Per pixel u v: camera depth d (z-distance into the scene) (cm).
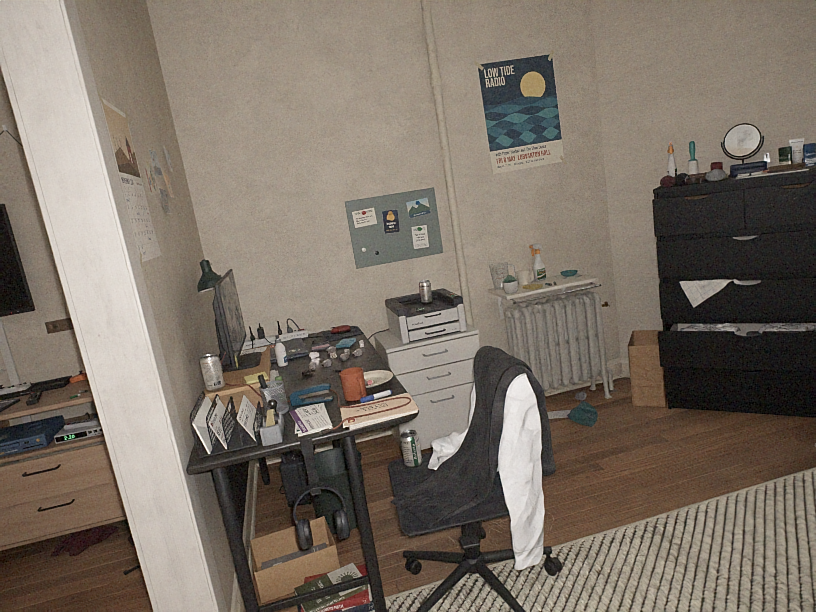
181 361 194.0
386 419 173.4
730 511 222.4
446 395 305.3
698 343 285.7
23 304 281.8
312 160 310.5
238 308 241.9
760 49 296.3
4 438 261.8
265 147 303.9
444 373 303.0
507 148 334.1
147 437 156.3
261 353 241.0
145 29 260.6
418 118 319.8
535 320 327.7
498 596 197.9
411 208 325.8
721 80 308.3
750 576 189.0
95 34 165.9
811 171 256.2
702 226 281.4
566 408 339.7
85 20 157.8
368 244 323.6
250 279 313.1
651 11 317.1
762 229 275.2
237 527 174.7
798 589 180.8
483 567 193.7
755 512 220.8
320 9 299.2
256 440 169.6
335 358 249.6
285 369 244.9
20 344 292.4
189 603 166.6
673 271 296.4
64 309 294.4
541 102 334.2
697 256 288.8
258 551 233.3
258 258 312.3
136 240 164.8
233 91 296.0
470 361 305.3
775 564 193.2
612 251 360.4
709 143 318.5
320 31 300.9
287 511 274.4
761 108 302.3
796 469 243.4
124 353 151.5
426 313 304.4
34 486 255.7
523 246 346.5
